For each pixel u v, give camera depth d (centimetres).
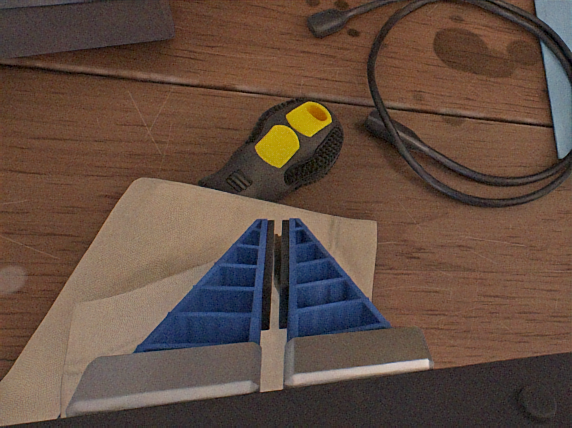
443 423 7.1
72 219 18.3
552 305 22.6
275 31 24.6
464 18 28.9
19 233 17.6
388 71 25.6
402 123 24.4
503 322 21.5
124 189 19.3
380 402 7.3
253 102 22.5
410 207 22.6
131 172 19.6
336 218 20.5
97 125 20.0
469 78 27.0
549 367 8.5
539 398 7.6
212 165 20.7
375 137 23.6
